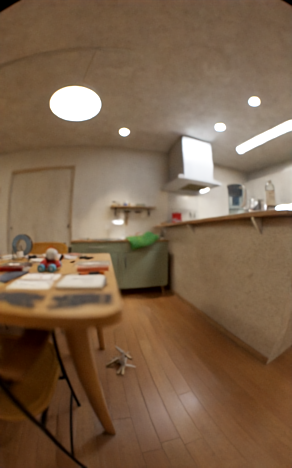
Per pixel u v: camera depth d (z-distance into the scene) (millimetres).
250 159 2615
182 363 899
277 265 777
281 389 472
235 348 980
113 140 2279
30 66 550
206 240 1520
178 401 584
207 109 1468
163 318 1563
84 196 2433
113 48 628
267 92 909
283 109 1055
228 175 3184
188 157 2159
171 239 2357
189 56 726
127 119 1751
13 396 131
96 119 1680
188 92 1220
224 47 539
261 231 894
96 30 404
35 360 216
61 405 473
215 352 976
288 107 983
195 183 2280
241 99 1158
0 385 118
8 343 413
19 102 954
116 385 698
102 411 347
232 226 1168
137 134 2141
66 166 2298
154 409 537
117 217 2606
